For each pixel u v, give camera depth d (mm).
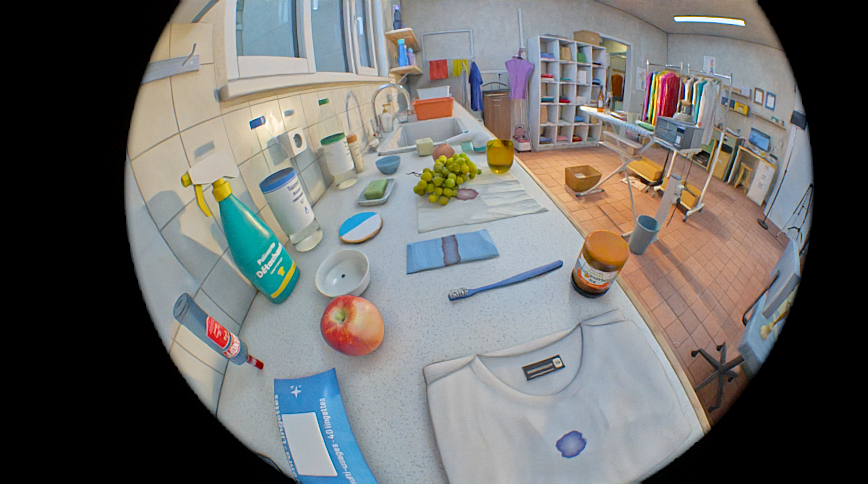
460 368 168
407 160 743
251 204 266
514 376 157
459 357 186
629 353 137
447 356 187
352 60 1011
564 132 3372
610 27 2569
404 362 178
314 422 68
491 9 2367
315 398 95
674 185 1044
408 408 127
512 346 193
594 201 1904
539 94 2764
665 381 85
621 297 218
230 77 217
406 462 67
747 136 1381
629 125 1165
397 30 1427
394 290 274
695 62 2144
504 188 514
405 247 356
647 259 1157
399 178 612
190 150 117
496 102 2942
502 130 3177
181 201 99
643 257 1184
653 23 2368
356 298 192
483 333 212
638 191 1969
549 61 2713
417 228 402
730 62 1256
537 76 2684
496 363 173
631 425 63
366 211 465
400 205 480
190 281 82
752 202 1201
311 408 82
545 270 282
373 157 819
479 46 2658
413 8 2213
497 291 267
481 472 57
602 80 2788
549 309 230
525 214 415
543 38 2406
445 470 58
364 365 168
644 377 104
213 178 135
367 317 176
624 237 1407
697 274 866
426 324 226
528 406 121
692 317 628
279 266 232
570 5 2365
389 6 1534
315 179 529
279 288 221
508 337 204
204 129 144
